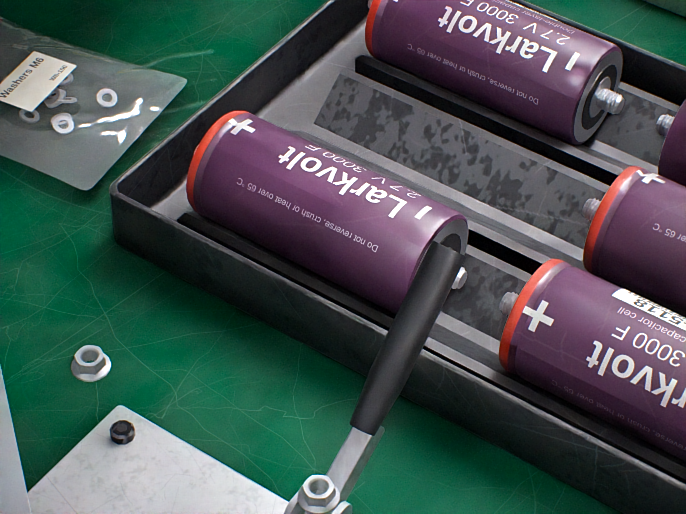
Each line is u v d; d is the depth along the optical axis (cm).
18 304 87.5
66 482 77.5
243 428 81.8
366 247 82.5
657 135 95.1
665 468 77.1
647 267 83.1
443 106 96.1
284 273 85.8
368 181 84.2
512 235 89.0
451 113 96.1
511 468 80.2
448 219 82.6
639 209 83.3
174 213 91.7
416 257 81.4
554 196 91.2
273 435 81.5
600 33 97.6
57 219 92.0
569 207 90.8
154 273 89.2
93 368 59.6
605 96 93.0
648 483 75.6
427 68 96.0
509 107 94.0
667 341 76.7
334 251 83.5
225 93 93.6
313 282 85.3
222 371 84.4
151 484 77.5
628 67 97.7
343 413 82.5
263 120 88.3
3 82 96.9
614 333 77.4
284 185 84.6
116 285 88.5
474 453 80.8
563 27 93.4
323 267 84.6
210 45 103.0
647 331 77.2
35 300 87.7
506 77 93.0
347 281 84.1
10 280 88.7
